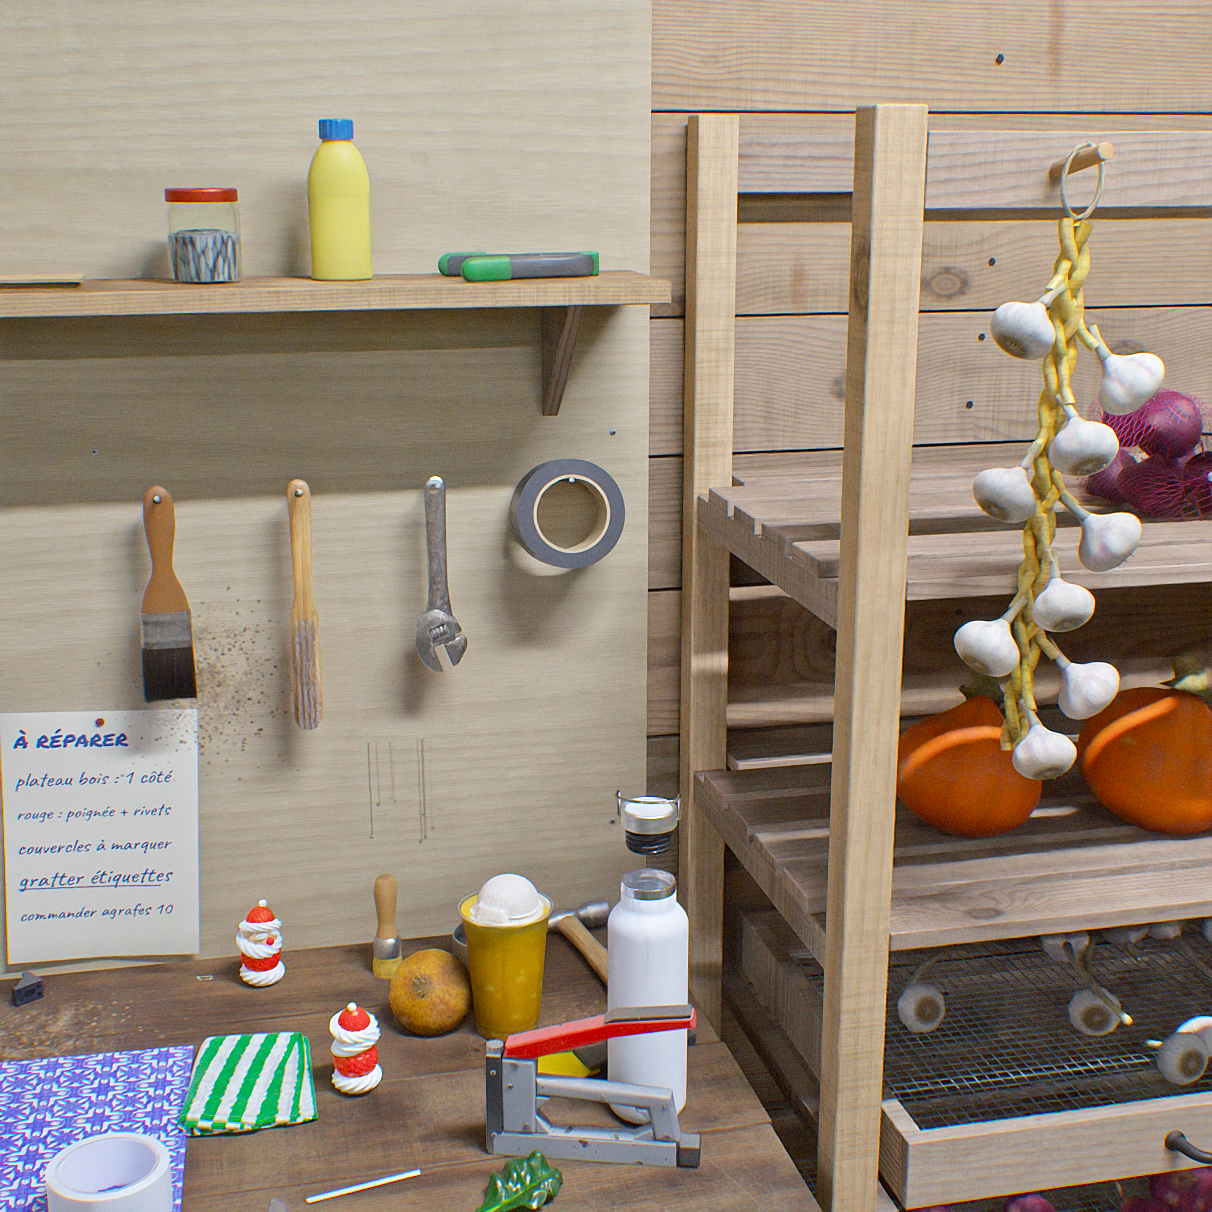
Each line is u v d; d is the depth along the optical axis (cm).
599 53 175.6
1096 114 195.3
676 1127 151.2
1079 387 200.7
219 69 167.9
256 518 179.8
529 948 170.0
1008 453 200.9
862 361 137.6
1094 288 197.9
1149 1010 225.9
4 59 163.3
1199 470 166.2
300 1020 177.3
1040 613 138.1
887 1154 162.5
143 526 177.4
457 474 183.4
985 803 166.1
